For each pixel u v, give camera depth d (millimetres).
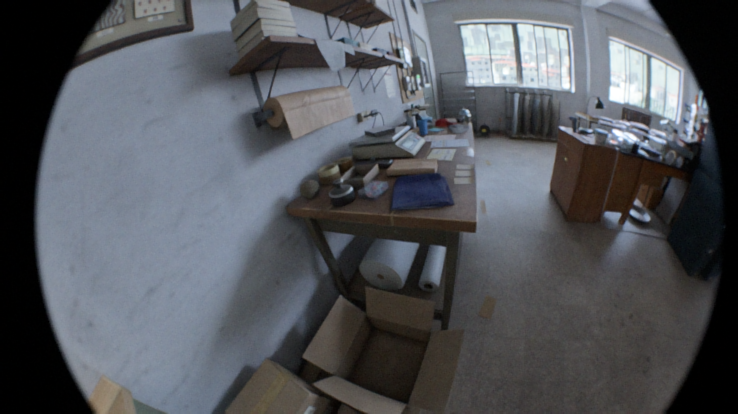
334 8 701
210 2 257
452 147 959
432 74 3535
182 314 382
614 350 476
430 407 466
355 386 608
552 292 964
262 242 683
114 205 210
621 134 988
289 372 613
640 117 1775
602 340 568
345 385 595
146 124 259
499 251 1376
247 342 593
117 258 216
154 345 270
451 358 584
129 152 232
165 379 262
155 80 238
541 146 3059
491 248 1421
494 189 2104
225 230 541
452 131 1237
